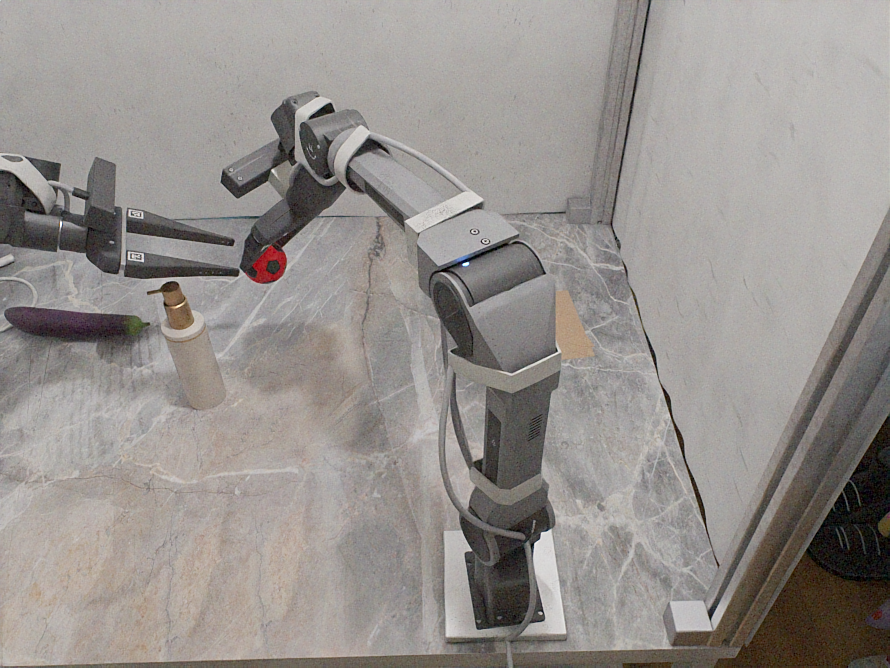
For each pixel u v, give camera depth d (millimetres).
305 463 1005
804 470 598
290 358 1151
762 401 762
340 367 1136
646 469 994
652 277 1143
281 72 1235
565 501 958
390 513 947
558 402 1082
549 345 608
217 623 844
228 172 853
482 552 760
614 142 1299
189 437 1039
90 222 874
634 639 827
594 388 1101
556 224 1408
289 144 822
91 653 820
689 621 804
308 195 838
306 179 821
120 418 1065
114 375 1127
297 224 903
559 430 1044
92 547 915
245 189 866
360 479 985
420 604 858
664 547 910
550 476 987
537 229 1396
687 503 955
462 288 577
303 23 1183
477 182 1385
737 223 820
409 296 1257
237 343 1176
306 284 1282
